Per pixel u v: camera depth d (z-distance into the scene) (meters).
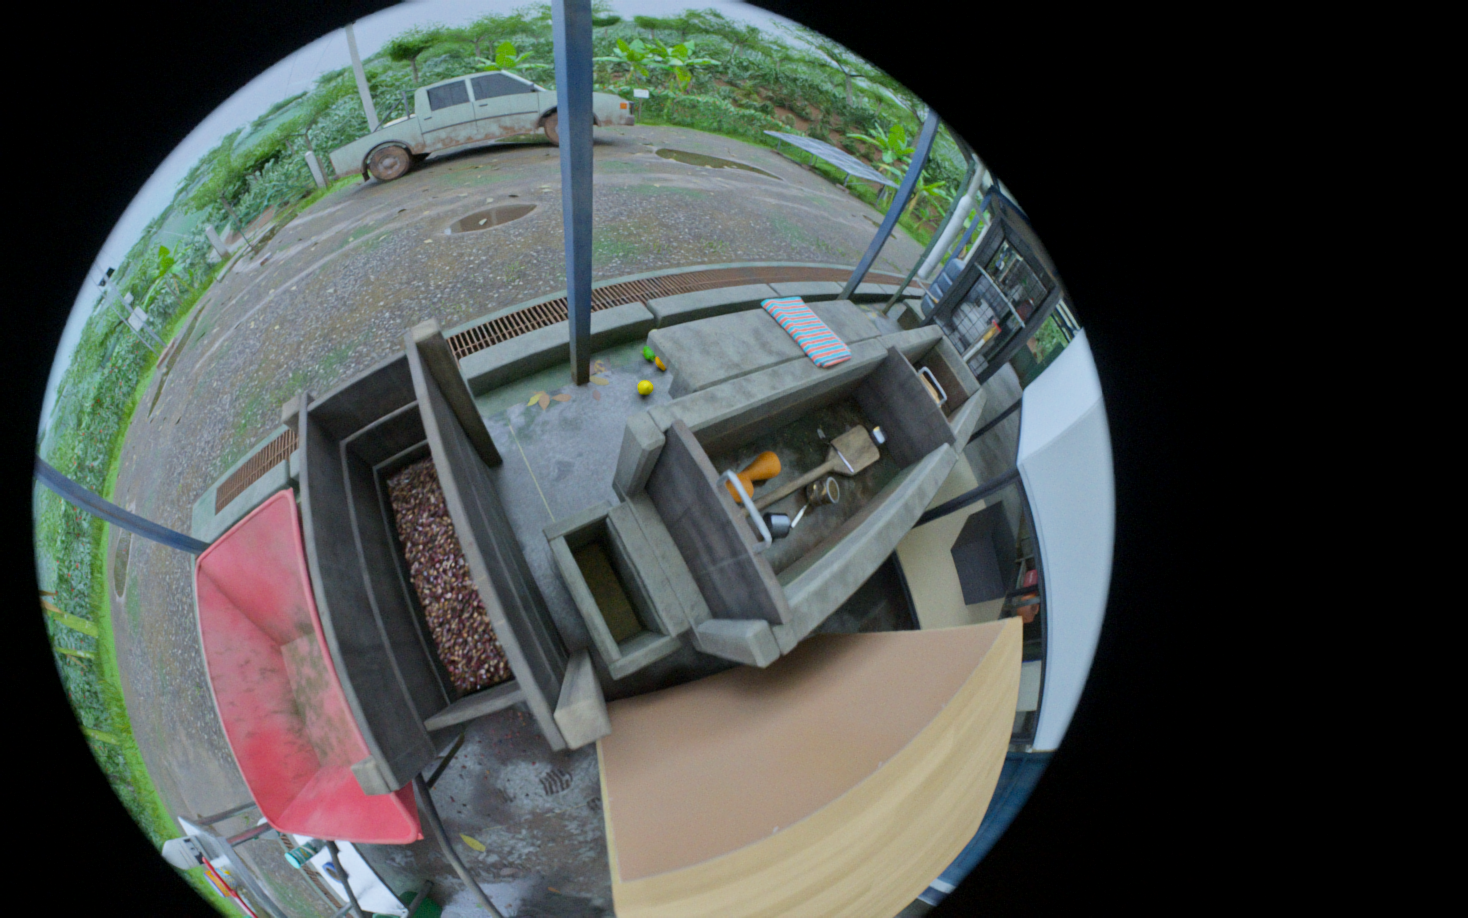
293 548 0.639
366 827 0.383
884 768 0.168
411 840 0.358
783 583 0.554
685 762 0.398
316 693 0.675
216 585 0.579
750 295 1.375
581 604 0.723
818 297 1.481
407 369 0.610
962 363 0.662
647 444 0.509
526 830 0.783
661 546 0.699
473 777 0.857
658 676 0.967
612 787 0.370
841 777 0.203
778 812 0.201
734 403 0.532
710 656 0.979
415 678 0.580
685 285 1.552
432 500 0.802
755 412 0.570
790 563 0.675
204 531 1.037
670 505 0.636
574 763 0.878
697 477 0.484
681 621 0.652
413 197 2.422
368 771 0.333
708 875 0.145
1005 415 0.564
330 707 0.665
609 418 1.260
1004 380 1.679
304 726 0.635
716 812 0.246
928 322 0.863
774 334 0.596
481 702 0.539
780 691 0.552
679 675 0.964
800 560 0.648
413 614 0.725
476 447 1.044
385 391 0.630
